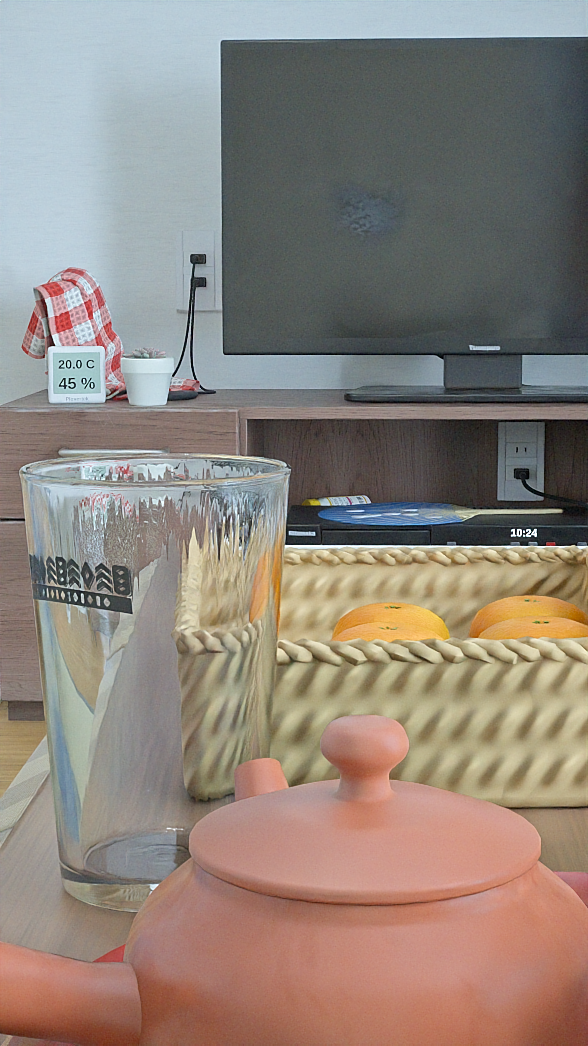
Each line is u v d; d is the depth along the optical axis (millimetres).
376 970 364
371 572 927
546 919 387
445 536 2517
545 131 2543
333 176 2565
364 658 695
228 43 2548
